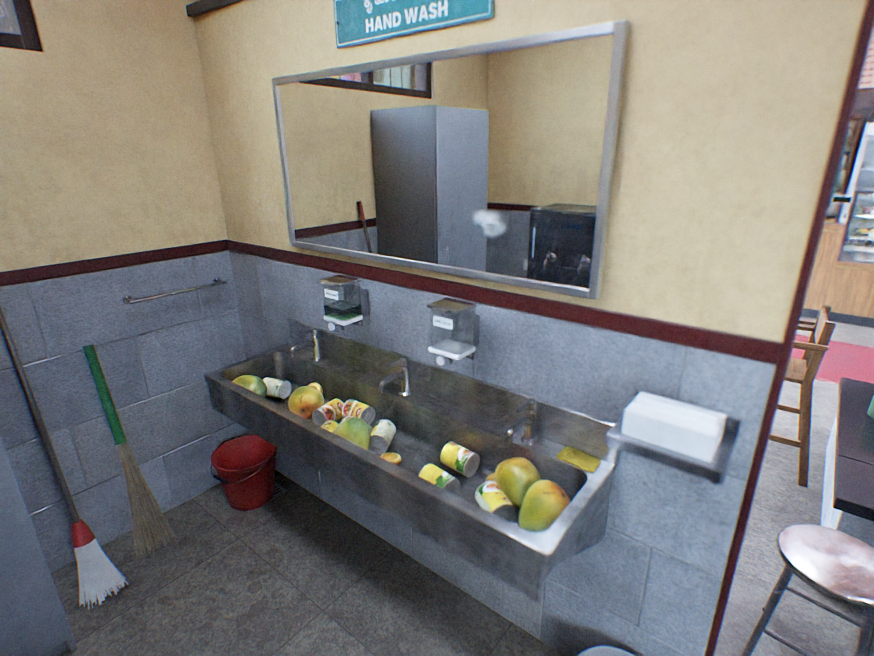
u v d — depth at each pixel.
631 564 1.414
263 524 2.305
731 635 1.758
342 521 2.319
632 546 1.396
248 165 2.080
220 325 2.415
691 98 1.018
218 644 1.741
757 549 2.136
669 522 1.304
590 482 1.270
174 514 2.374
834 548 1.547
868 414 2.330
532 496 1.248
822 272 4.899
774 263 1.005
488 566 1.176
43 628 1.610
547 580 1.638
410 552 2.098
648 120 1.079
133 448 2.207
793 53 0.900
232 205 2.246
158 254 2.118
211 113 2.149
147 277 2.107
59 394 1.940
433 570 2.028
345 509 2.341
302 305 2.102
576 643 1.634
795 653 1.693
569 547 1.176
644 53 1.049
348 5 1.502
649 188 1.116
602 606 1.522
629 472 1.338
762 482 2.567
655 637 1.433
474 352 1.573
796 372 2.555
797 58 0.898
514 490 1.333
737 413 1.124
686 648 1.375
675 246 1.115
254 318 2.389
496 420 1.564
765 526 2.266
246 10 1.819
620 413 1.307
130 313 2.083
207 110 2.166
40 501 1.964
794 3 0.881
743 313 1.065
